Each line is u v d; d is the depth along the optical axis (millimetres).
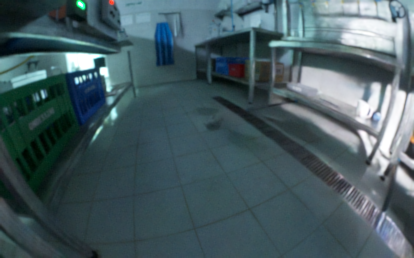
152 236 385
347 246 239
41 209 158
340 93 1033
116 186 571
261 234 379
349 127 969
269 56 1875
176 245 363
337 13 714
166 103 1642
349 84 911
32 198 143
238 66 1726
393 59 260
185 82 2911
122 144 889
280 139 883
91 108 687
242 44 2403
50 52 499
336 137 843
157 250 342
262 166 670
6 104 127
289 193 509
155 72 2940
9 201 129
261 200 500
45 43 379
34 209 137
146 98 1927
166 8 2364
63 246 261
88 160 728
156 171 669
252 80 1402
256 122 1108
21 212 129
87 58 4074
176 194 549
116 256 300
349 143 757
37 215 139
